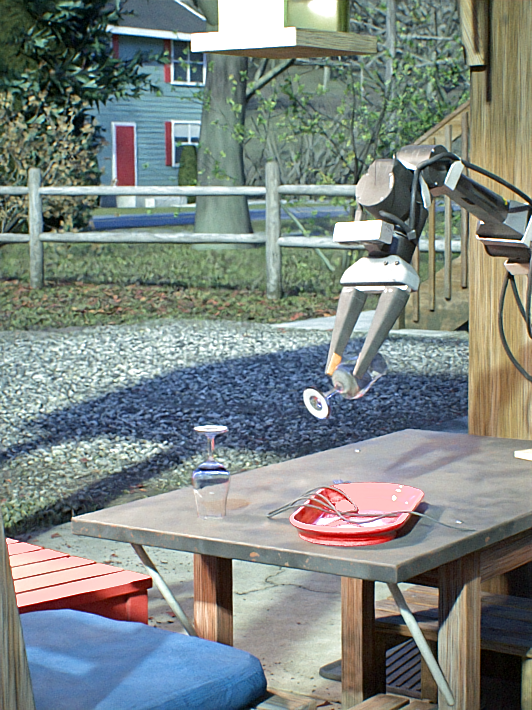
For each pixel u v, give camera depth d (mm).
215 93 21698
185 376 8474
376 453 2678
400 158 2214
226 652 1889
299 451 6186
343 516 2165
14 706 1520
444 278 10597
